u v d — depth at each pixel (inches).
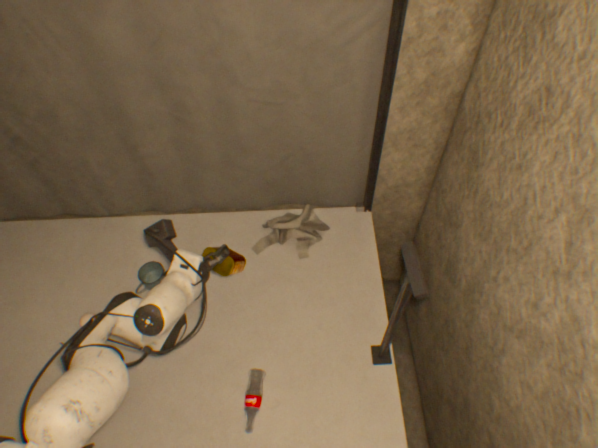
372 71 46.63
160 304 34.41
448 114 54.93
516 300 41.17
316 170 59.85
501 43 41.84
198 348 53.86
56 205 64.81
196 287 38.85
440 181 62.37
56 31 41.80
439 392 67.18
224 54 44.22
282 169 59.89
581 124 30.46
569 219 32.36
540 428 37.69
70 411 25.07
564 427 34.06
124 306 37.10
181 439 47.87
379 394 50.12
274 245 62.42
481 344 50.01
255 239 63.11
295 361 52.61
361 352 53.04
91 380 27.30
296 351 53.33
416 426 76.29
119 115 50.49
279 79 47.53
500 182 43.46
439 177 62.74
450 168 57.93
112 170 58.47
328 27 42.39
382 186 66.52
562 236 33.34
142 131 52.53
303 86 48.33
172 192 62.59
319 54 44.97
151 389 51.10
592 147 29.41
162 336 35.90
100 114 50.60
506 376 43.92
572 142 31.58
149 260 61.49
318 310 56.41
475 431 52.90
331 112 51.11
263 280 59.17
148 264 58.62
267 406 49.67
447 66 48.98
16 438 48.29
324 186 62.40
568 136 32.02
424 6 43.05
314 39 43.58
